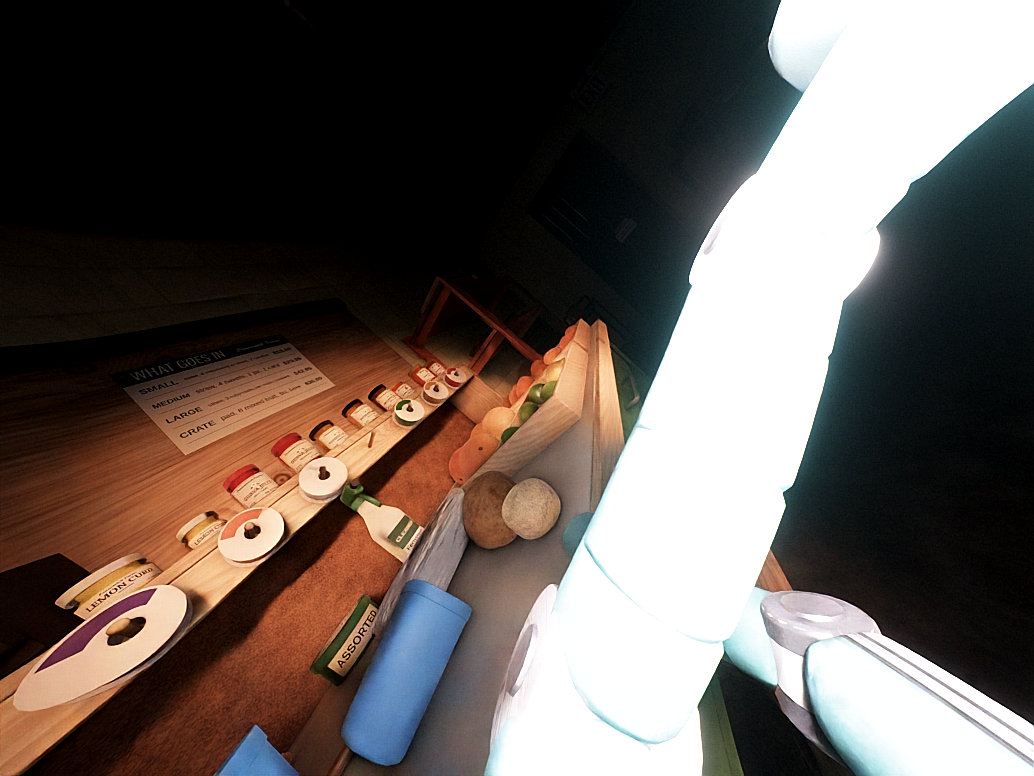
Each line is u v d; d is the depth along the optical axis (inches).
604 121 90.70
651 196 102.25
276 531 14.44
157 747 11.54
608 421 11.50
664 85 81.34
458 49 64.44
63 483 14.48
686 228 102.48
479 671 5.95
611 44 79.96
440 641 7.09
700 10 69.88
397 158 79.00
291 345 33.77
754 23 67.76
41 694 7.71
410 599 7.57
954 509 17.55
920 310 28.31
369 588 22.42
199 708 12.70
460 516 14.84
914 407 23.65
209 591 11.90
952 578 15.84
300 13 37.22
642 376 33.81
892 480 21.93
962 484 17.94
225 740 12.56
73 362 17.93
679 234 107.13
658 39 76.05
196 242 34.04
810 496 27.67
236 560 12.43
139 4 34.28
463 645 7.36
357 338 42.71
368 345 43.28
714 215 93.67
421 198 95.52
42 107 34.59
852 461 26.04
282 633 16.91
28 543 12.78
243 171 50.57
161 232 30.34
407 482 31.98
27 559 12.53
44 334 18.38
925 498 19.23
